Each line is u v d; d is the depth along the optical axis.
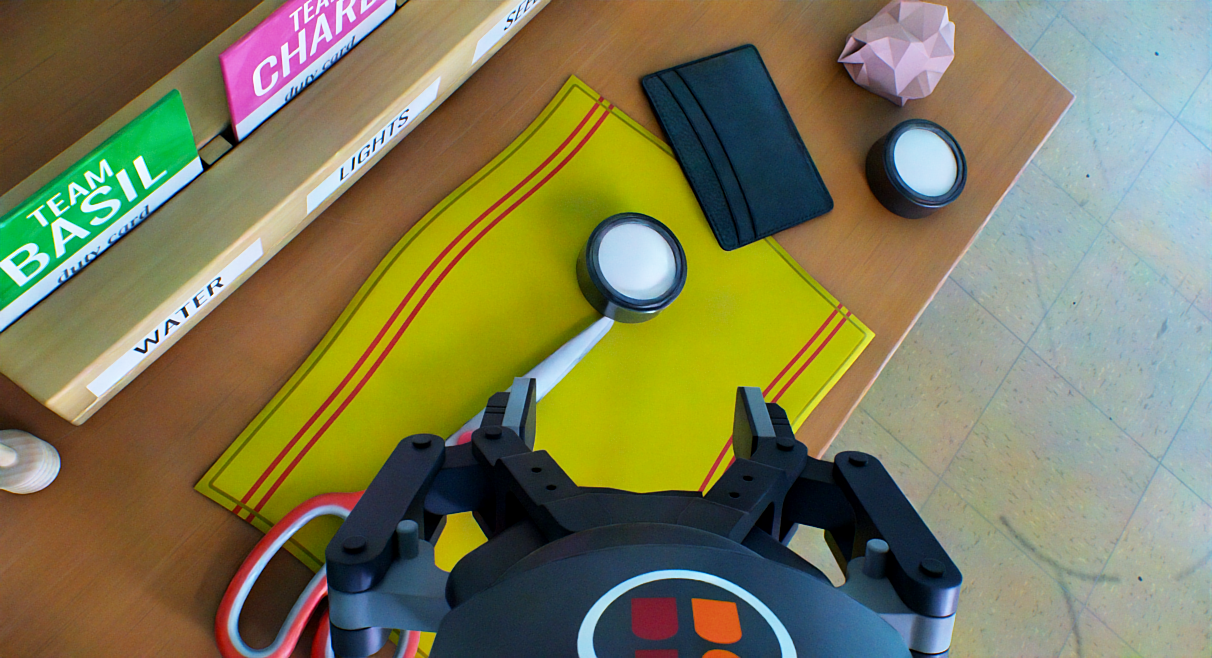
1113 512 1.623
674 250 0.443
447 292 0.427
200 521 0.378
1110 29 1.890
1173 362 1.737
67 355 0.336
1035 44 1.828
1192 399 1.729
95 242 0.339
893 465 1.526
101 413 0.378
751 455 0.265
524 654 0.101
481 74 0.459
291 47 0.349
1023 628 1.522
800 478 0.251
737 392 0.296
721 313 0.465
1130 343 1.721
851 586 0.212
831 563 1.454
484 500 0.255
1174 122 1.879
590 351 0.441
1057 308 1.695
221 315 0.399
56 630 0.357
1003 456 1.589
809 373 0.471
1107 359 1.698
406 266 0.424
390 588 0.205
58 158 0.351
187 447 0.383
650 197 0.468
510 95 0.461
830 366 0.475
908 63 0.497
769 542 0.215
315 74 0.384
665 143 0.478
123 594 0.365
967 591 1.509
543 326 0.437
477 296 0.431
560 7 0.481
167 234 0.355
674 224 0.469
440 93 0.434
